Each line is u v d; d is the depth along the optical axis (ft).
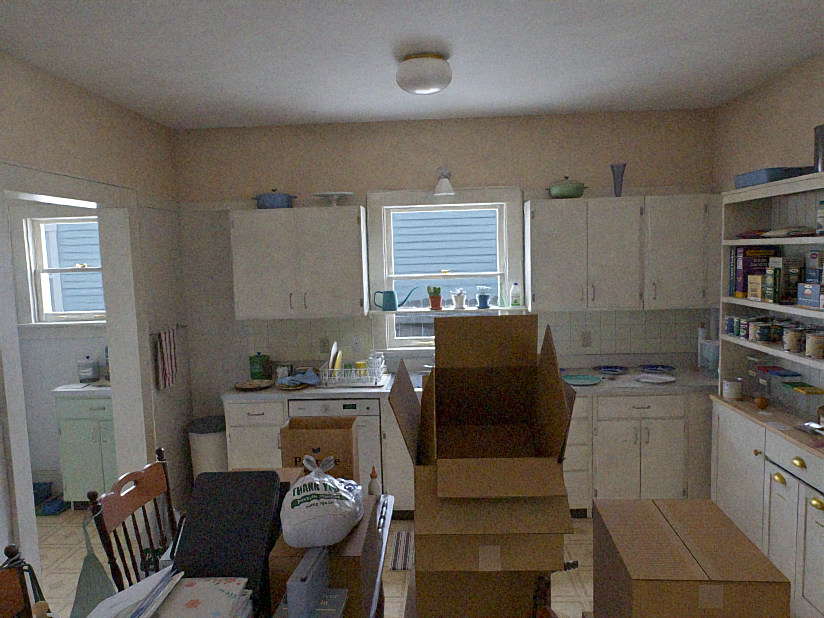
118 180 11.932
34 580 5.875
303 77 10.584
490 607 5.154
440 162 14.317
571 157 14.173
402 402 4.906
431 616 5.169
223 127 14.453
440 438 5.469
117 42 8.616
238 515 5.708
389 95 11.970
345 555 5.337
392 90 11.607
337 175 14.455
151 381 12.883
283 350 14.926
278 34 8.493
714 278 13.316
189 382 15.050
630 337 14.517
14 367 8.799
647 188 14.111
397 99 12.302
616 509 5.184
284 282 13.704
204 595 4.860
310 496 5.375
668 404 12.648
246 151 14.492
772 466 9.909
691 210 13.148
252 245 13.651
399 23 8.220
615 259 13.327
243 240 13.648
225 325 14.950
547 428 4.655
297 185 14.521
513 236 14.354
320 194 13.674
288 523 5.223
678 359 14.478
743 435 10.890
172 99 11.780
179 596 4.857
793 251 10.885
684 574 4.133
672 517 4.988
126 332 12.407
